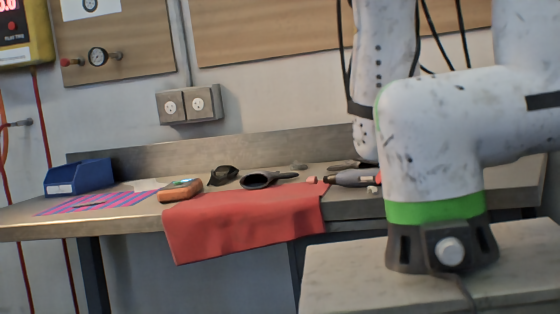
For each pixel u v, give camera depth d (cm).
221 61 232.0
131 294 255.6
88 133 251.5
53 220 185.9
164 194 187.4
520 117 106.5
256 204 166.7
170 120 234.7
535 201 148.4
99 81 246.0
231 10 228.5
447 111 104.7
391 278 107.1
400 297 98.4
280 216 164.0
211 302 246.7
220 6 229.4
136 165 243.9
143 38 238.9
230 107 234.6
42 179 259.8
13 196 264.6
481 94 106.2
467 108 105.2
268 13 225.1
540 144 110.1
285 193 177.8
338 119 224.6
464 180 105.8
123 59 242.1
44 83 253.9
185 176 235.1
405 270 108.1
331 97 224.2
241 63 231.3
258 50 227.8
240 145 231.7
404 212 107.8
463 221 103.3
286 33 224.3
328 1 219.0
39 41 242.9
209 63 233.3
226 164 234.1
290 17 223.2
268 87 229.8
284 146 227.4
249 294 242.0
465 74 108.9
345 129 220.8
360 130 123.5
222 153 234.0
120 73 243.2
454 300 95.2
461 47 210.7
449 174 105.1
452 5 208.6
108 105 247.7
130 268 254.2
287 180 198.1
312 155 225.1
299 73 226.2
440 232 101.8
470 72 109.5
